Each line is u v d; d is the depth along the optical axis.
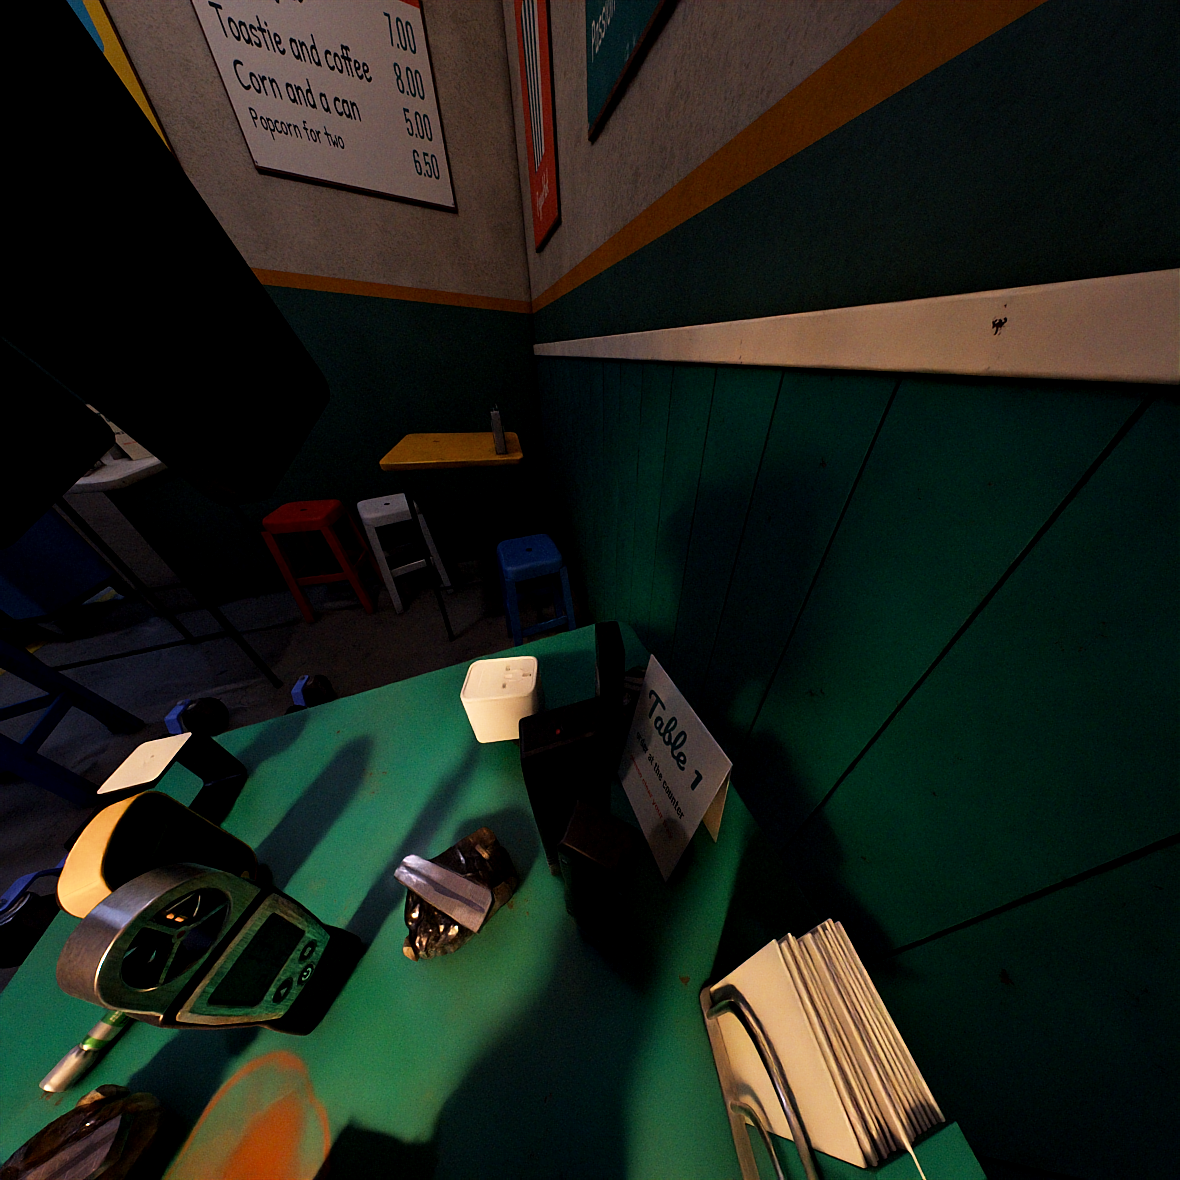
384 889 0.240
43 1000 0.193
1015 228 0.211
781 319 0.361
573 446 1.365
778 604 0.449
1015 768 0.251
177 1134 0.162
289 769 0.304
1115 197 0.178
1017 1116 0.291
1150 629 0.186
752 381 0.422
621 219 0.680
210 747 0.270
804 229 0.335
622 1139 0.167
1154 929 0.204
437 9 1.164
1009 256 0.215
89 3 0.930
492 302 1.622
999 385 0.223
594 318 0.915
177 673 1.381
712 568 0.580
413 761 0.315
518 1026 0.194
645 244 0.611
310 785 0.293
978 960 0.298
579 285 0.980
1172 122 0.161
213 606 1.132
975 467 0.242
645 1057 0.187
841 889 0.434
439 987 0.204
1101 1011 0.231
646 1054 0.188
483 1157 0.162
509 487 2.109
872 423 0.301
